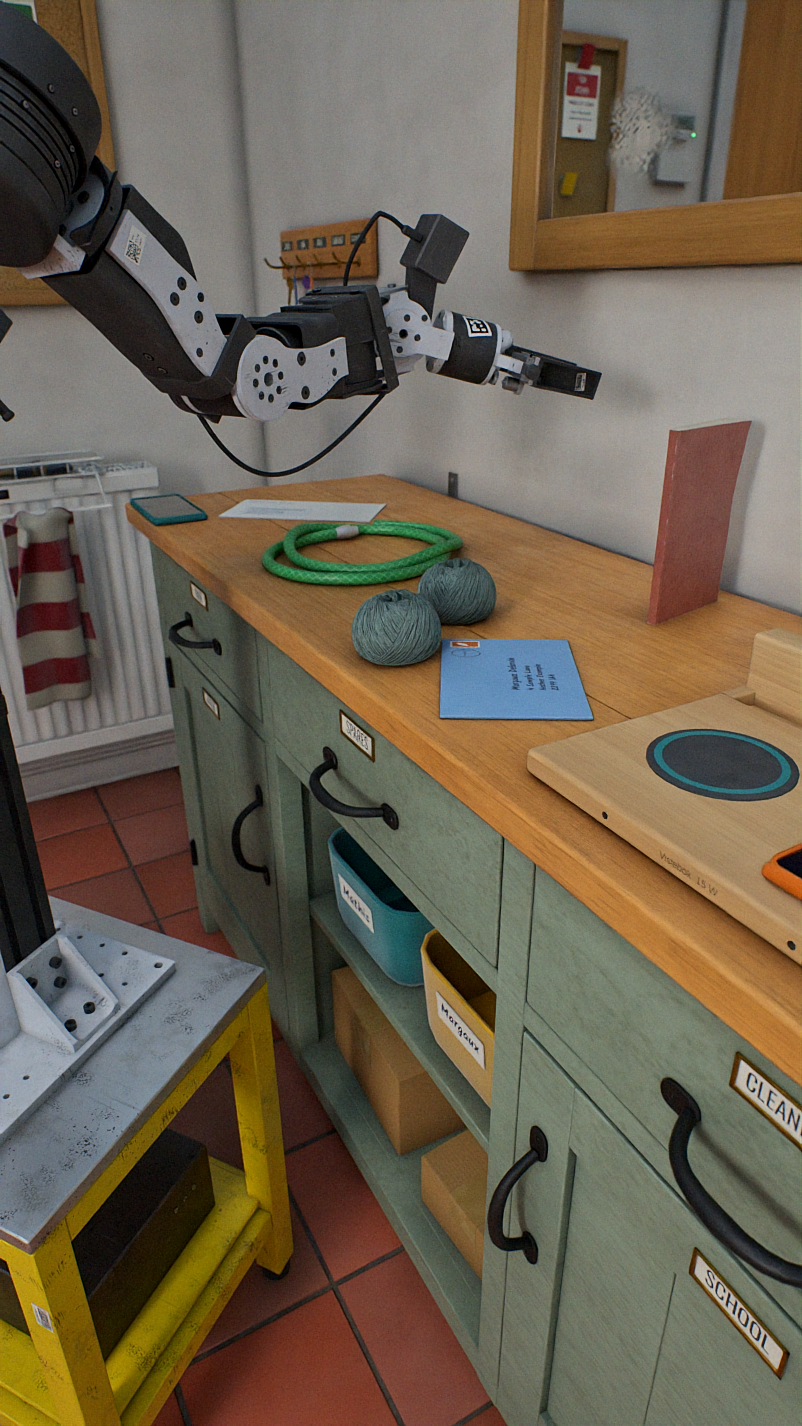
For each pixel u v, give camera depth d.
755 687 0.656
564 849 0.512
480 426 1.297
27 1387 0.840
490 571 1.006
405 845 0.766
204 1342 1.016
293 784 1.070
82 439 1.874
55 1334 0.687
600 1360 0.676
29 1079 0.758
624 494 1.068
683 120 0.864
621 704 0.683
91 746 2.001
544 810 0.545
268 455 2.065
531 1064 0.653
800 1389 0.469
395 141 1.327
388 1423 0.941
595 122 0.963
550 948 0.594
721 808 0.508
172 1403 0.959
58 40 1.586
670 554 0.818
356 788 0.837
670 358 0.960
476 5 1.105
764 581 0.916
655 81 0.883
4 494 1.717
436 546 1.010
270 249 1.805
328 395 0.716
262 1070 0.927
